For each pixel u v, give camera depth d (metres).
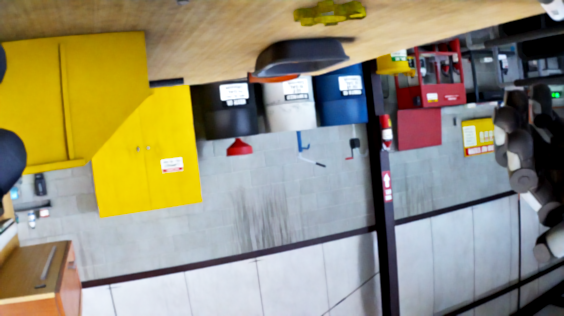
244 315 5.802
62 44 0.317
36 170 0.309
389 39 0.535
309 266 6.118
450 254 7.059
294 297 6.035
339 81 5.341
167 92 4.730
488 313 7.519
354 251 6.385
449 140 6.778
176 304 5.446
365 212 6.239
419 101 5.741
